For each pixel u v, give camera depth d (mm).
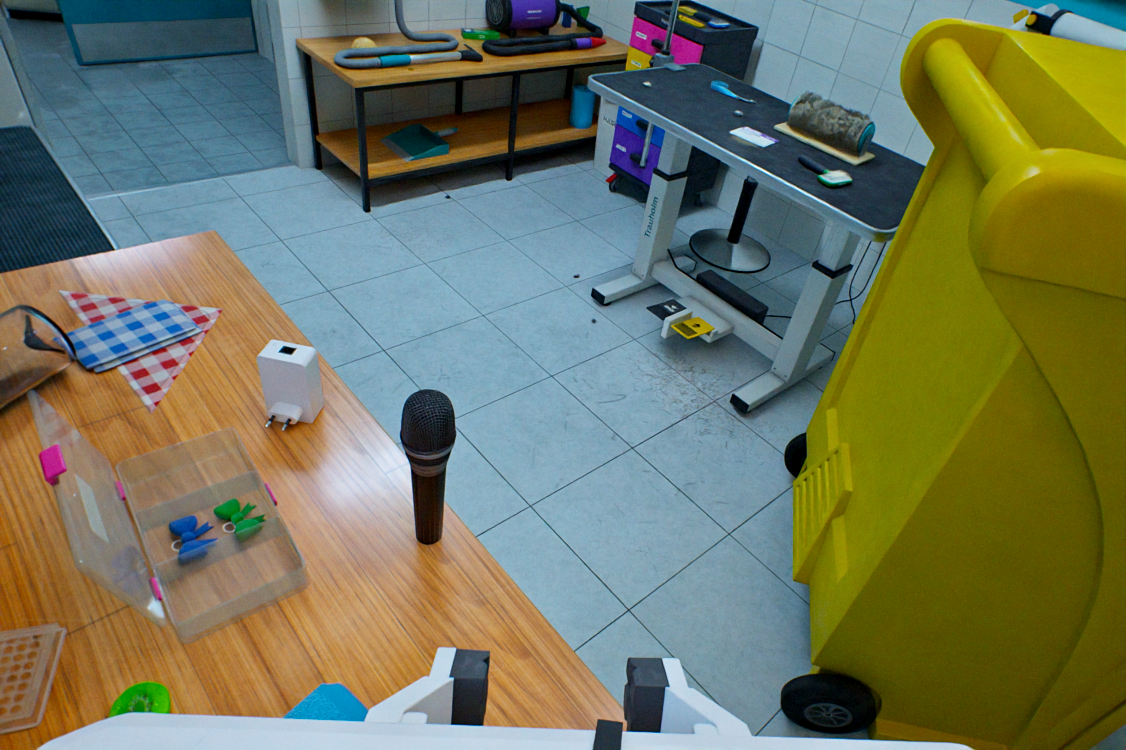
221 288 998
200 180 2965
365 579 688
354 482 776
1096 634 1203
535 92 3841
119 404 806
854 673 1454
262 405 840
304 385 791
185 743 134
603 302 2688
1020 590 1202
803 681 1482
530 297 2698
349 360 2264
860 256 3090
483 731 146
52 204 1337
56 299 925
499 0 3197
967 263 1220
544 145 3470
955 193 1360
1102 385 913
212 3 3899
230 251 1069
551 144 3499
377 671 622
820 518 1622
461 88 3468
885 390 1490
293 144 3141
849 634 1377
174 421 800
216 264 1039
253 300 989
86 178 2840
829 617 1424
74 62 3674
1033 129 1093
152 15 3740
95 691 573
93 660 591
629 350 2542
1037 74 1127
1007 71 1252
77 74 3569
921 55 1361
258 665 609
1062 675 1289
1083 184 757
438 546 730
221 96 3650
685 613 1753
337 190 3092
